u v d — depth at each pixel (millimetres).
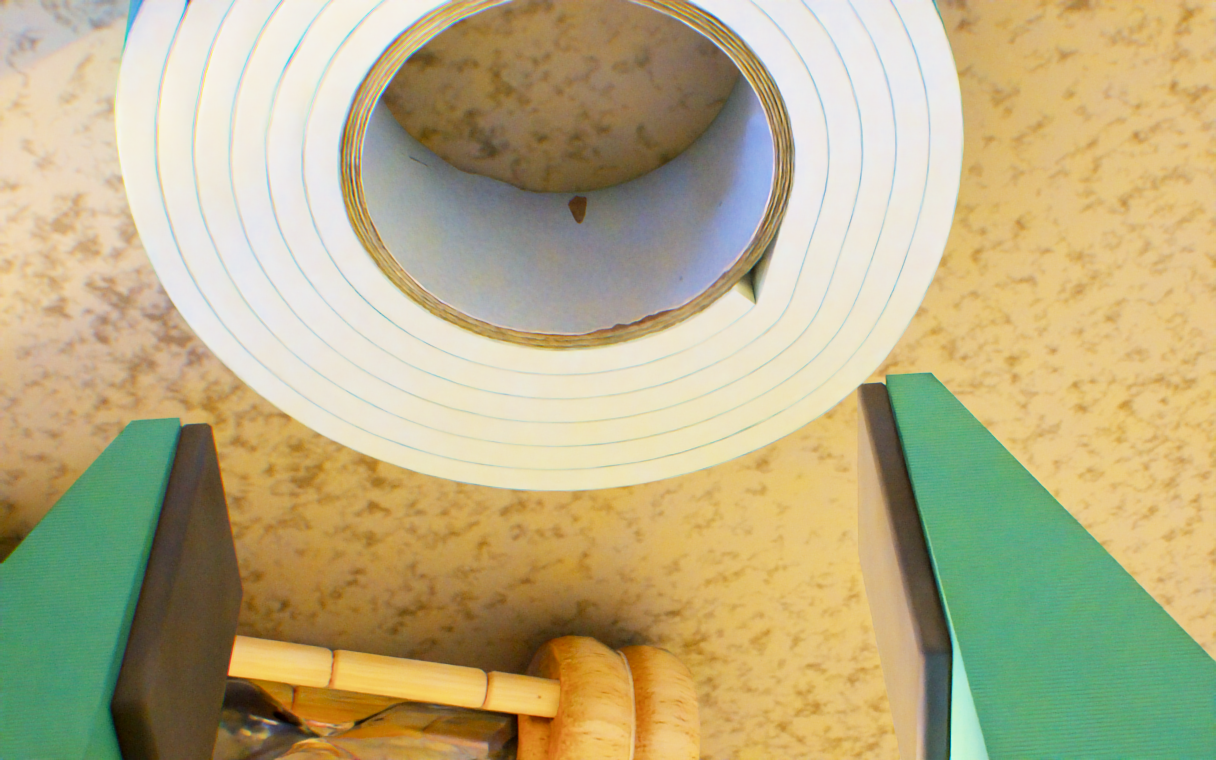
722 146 236
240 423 261
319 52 201
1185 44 241
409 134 237
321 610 285
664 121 240
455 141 238
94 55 226
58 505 144
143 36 198
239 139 207
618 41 232
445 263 227
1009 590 134
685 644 297
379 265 219
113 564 138
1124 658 128
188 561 143
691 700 278
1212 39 241
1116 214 256
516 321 227
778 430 240
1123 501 289
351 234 216
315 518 273
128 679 130
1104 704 124
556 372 231
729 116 237
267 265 217
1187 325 269
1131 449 282
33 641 131
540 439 237
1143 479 286
